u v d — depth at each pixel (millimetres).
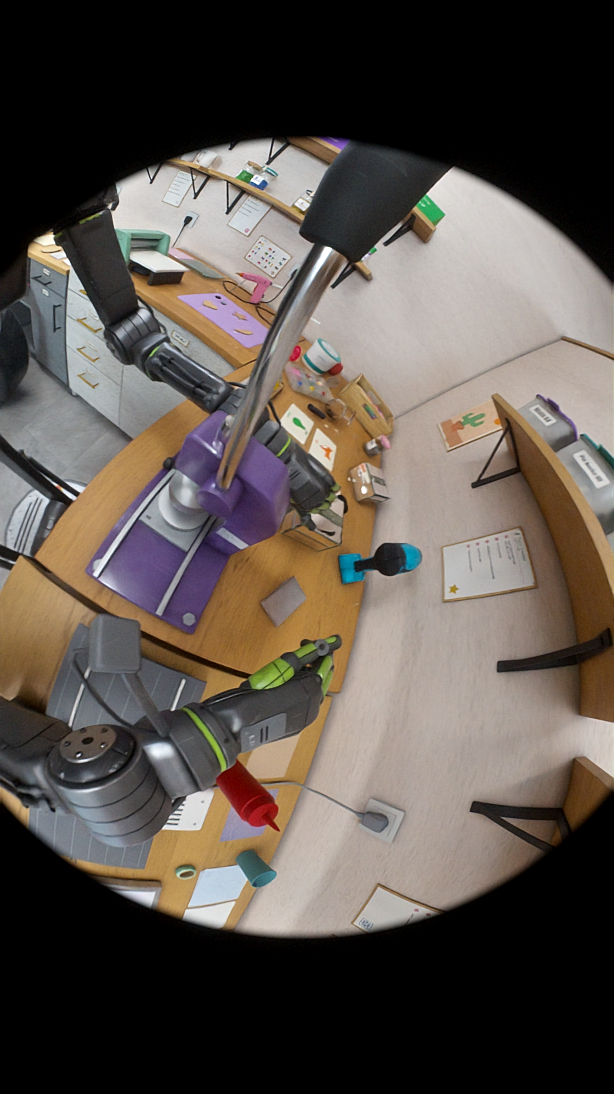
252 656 358
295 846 207
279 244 463
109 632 68
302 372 700
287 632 421
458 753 215
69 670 153
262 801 150
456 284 426
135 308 170
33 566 170
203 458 180
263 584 414
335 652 492
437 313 583
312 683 163
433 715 299
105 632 66
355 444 839
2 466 431
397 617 507
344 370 1002
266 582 420
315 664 193
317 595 500
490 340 564
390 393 1029
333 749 381
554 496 227
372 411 949
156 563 283
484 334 557
